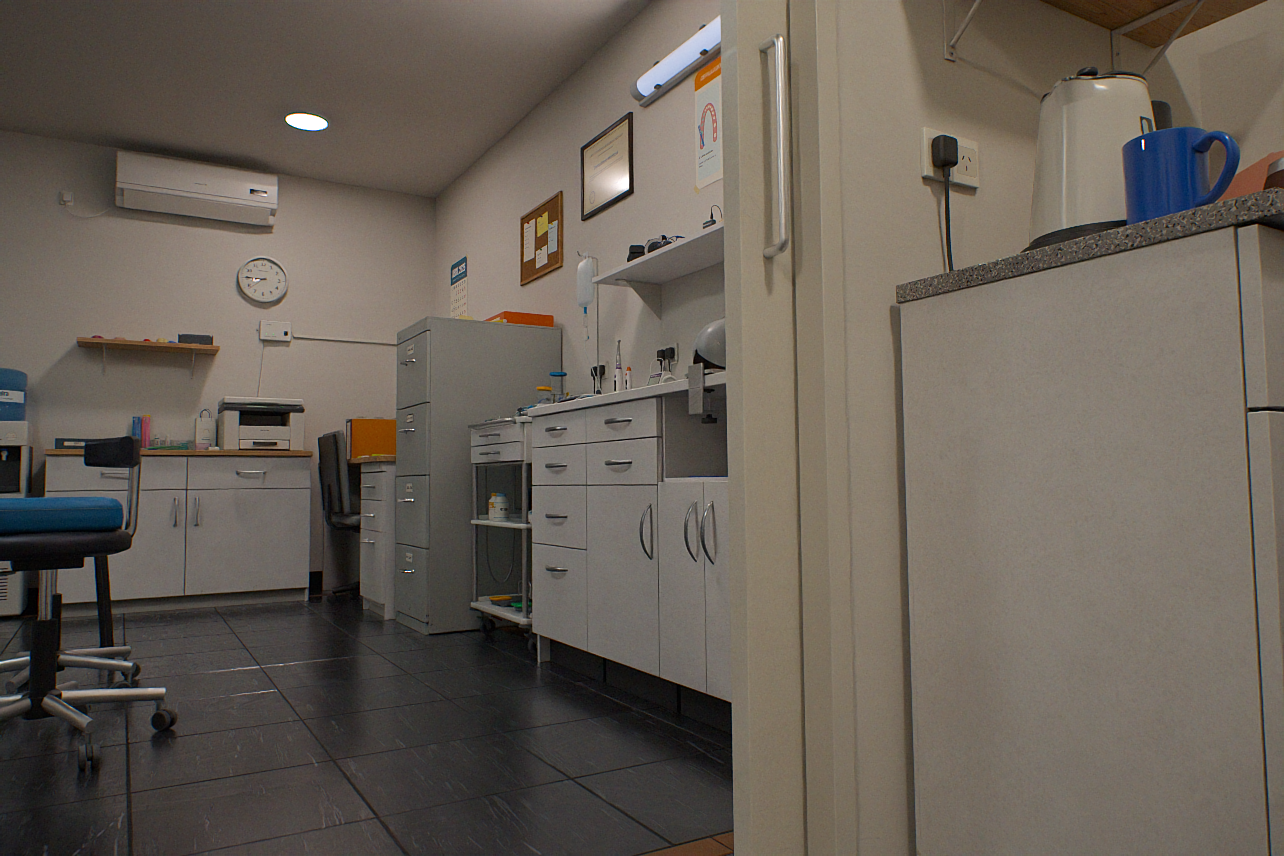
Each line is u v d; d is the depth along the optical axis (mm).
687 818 1626
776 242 1176
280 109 4345
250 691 2662
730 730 2164
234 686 2730
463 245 5228
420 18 3507
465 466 3738
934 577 1120
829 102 1156
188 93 4157
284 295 5213
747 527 1123
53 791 1805
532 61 3875
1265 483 800
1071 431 963
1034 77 1392
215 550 4504
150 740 2162
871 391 1171
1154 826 877
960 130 1294
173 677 2866
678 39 3224
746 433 1132
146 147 4815
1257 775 799
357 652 3260
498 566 3785
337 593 5025
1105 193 1017
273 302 5179
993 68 1341
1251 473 810
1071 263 969
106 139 4699
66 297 4660
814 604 1130
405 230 5605
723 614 2099
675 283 3202
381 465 4082
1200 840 839
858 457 1152
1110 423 926
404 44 3714
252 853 1491
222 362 5022
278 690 2678
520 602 3348
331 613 4249
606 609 2601
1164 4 1423
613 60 3655
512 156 4593
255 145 4803
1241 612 813
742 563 1126
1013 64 1367
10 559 1981
